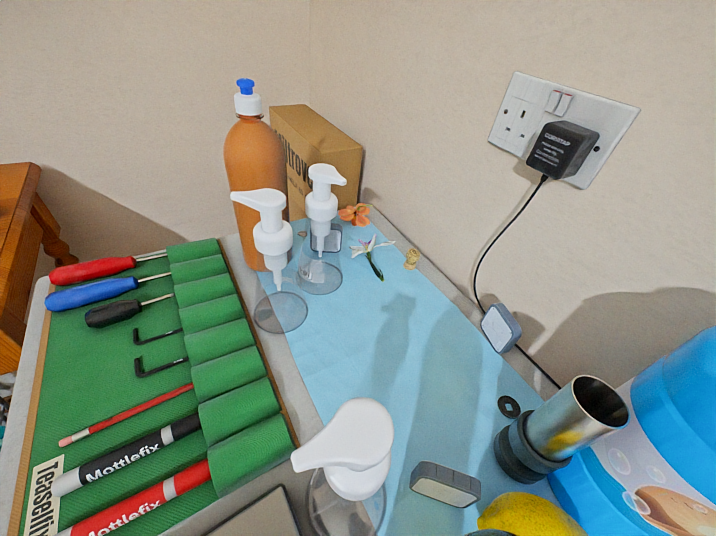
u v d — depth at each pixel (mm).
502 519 256
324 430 161
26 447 300
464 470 326
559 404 253
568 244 382
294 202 847
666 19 263
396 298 495
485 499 309
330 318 451
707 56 250
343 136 697
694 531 221
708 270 283
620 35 290
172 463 302
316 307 464
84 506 273
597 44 306
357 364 401
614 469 253
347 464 155
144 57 668
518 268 452
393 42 546
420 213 610
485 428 359
